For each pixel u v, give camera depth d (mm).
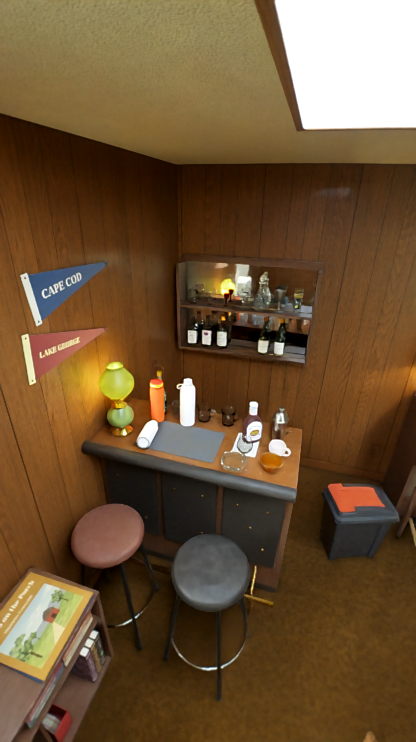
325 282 2410
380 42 399
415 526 2547
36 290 1319
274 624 1926
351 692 1640
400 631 1892
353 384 2675
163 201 2264
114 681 1668
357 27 370
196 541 1586
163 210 2285
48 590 1388
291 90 566
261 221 2362
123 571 1594
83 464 1824
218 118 1107
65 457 1663
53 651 1191
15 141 1125
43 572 1471
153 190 2108
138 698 1609
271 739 1483
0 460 1276
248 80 764
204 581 1407
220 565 1472
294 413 2946
